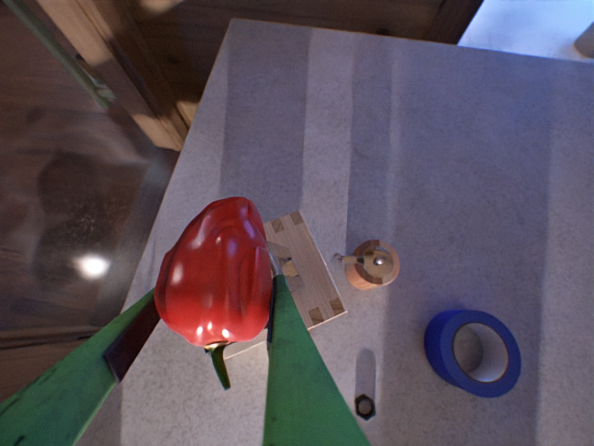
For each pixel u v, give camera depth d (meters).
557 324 0.404
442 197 0.478
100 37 0.799
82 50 0.867
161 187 1.302
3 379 0.554
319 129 0.528
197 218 0.096
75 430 0.059
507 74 0.582
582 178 0.493
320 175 0.492
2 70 1.571
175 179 0.488
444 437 0.355
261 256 0.090
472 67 0.589
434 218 0.464
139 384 0.375
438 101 0.554
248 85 0.567
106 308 1.106
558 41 1.676
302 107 0.547
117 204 1.270
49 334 0.766
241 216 0.092
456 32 0.772
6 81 1.541
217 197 0.476
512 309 0.412
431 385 0.376
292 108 0.546
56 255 1.183
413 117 0.540
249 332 0.082
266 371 0.381
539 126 0.534
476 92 0.564
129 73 0.934
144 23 0.905
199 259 0.079
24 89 1.519
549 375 0.380
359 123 0.534
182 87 1.163
